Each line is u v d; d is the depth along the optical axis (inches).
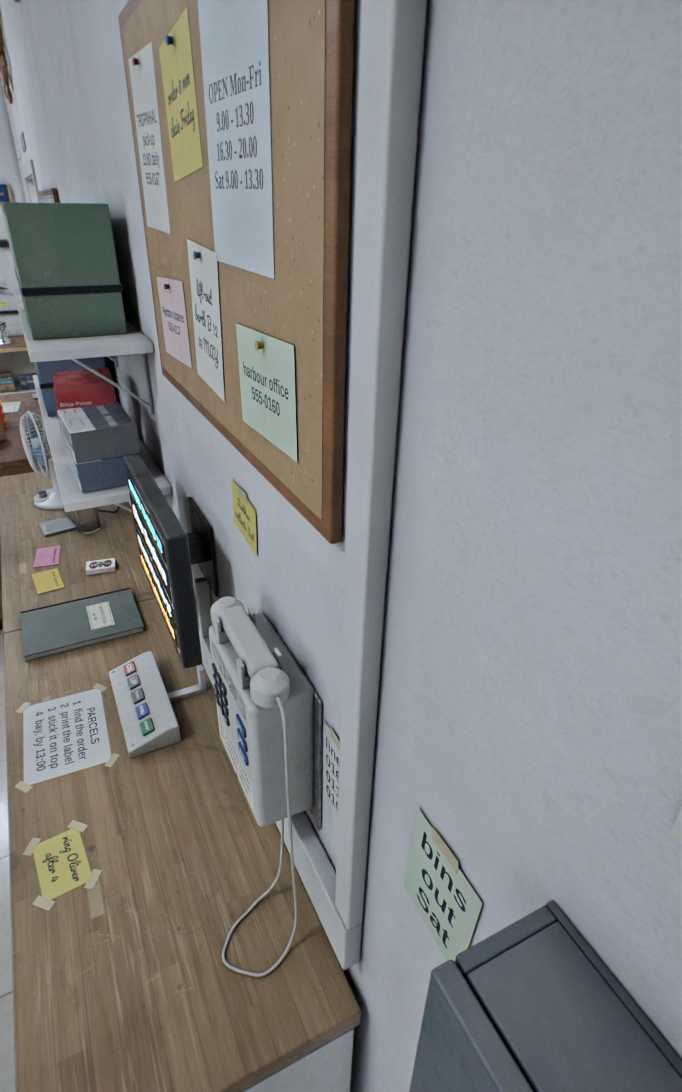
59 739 51.97
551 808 16.00
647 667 12.26
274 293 24.04
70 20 55.74
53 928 38.45
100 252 51.02
